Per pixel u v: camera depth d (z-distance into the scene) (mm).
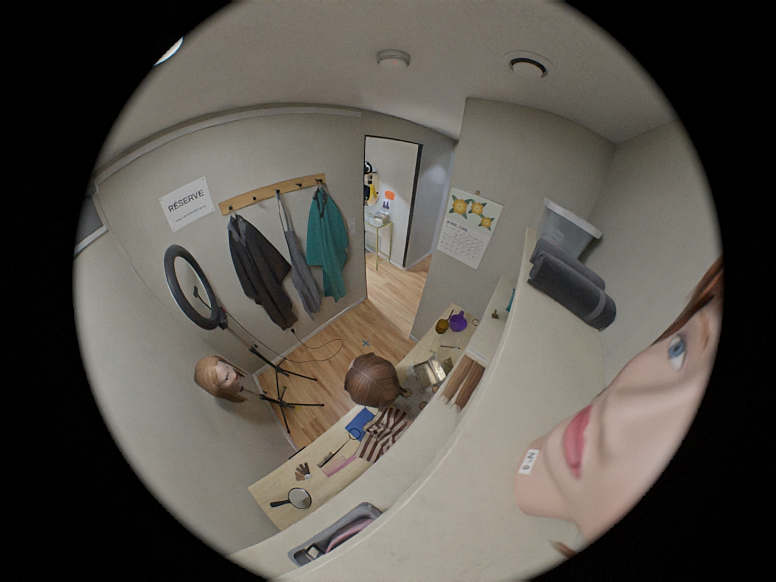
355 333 1921
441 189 2387
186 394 297
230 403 605
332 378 1483
